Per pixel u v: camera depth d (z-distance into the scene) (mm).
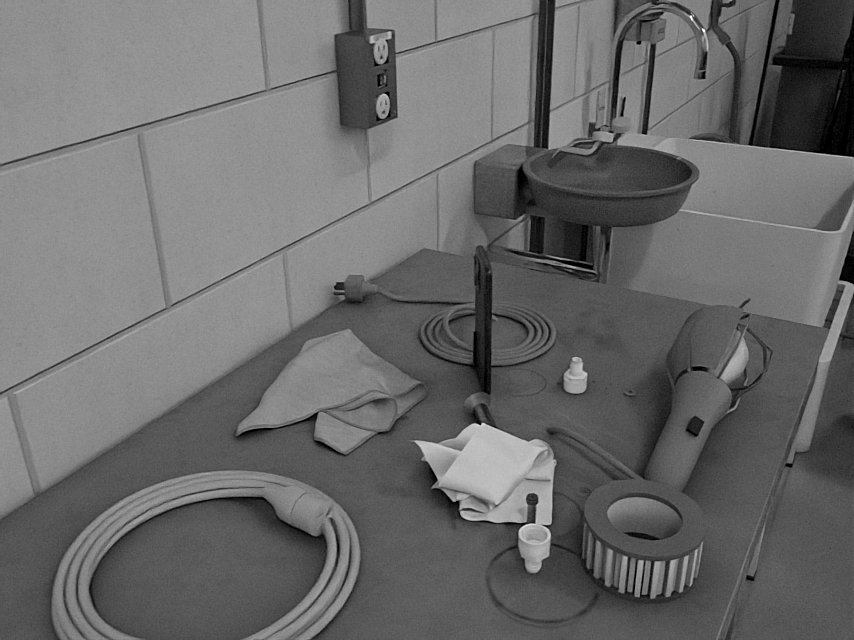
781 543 2093
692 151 2194
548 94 1720
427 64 1332
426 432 924
